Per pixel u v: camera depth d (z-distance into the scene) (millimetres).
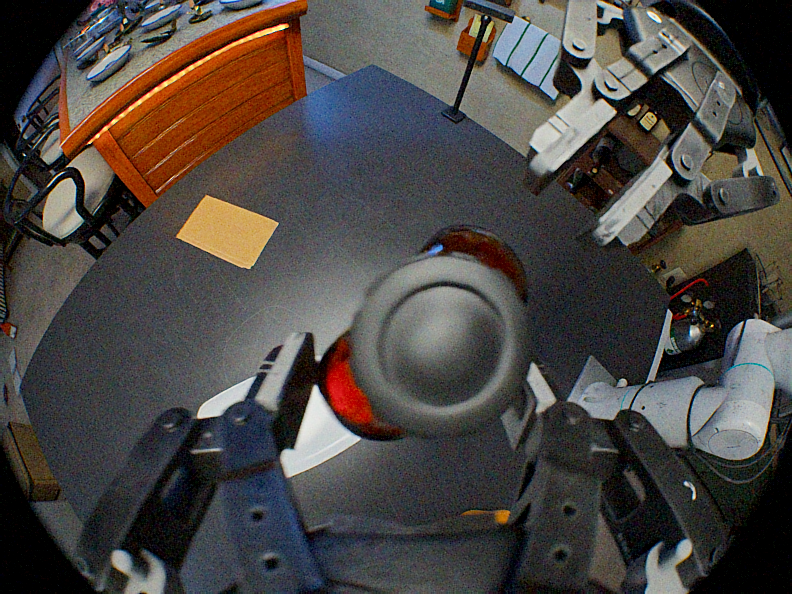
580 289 670
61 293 1150
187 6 542
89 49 445
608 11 70
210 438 61
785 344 155
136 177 586
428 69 1424
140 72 390
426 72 1449
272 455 55
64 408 409
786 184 70
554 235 715
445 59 1306
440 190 713
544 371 89
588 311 653
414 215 678
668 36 52
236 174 665
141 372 484
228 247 594
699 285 1014
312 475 475
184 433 56
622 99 68
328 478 476
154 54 417
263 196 651
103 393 450
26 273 1116
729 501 870
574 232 729
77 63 452
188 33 452
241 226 615
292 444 79
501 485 502
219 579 363
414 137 768
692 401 292
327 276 604
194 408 482
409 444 514
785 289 576
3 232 1014
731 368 247
